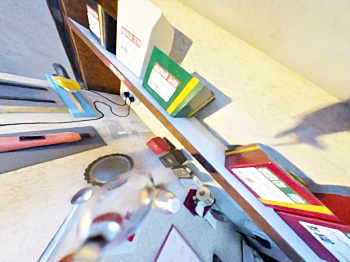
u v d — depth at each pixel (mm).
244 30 162
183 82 154
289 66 159
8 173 194
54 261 161
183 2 212
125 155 357
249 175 158
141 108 544
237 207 391
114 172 306
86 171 255
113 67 222
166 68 165
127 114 557
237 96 228
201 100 188
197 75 266
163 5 245
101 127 395
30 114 285
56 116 323
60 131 297
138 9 174
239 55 196
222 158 211
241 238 417
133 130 494
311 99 163
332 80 130
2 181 184
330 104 153
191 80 143
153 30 179
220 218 363
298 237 161
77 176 250
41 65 902
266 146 234
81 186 242
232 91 230
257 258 342
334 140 166
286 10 103
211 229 365
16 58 798
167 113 207
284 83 174
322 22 92
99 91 550
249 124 237
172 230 282
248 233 418
